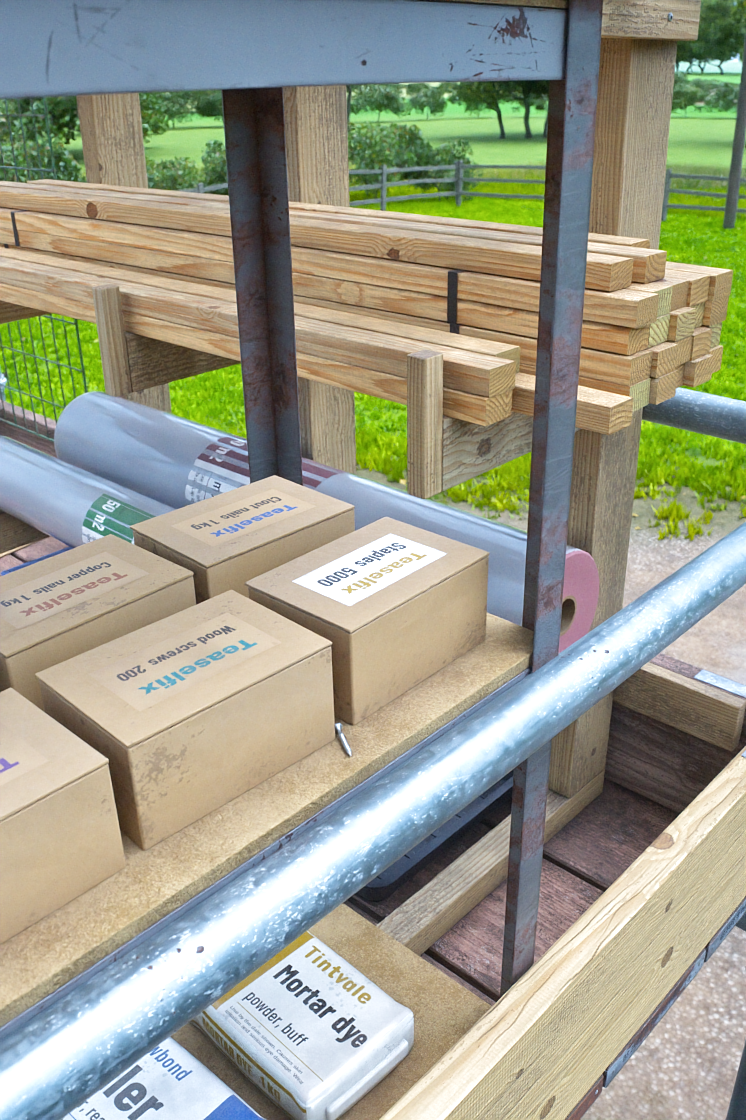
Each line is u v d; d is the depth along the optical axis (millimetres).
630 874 1013
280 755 628
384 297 1050
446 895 1233
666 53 1023
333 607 670
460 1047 834
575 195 618
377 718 684
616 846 1371
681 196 29002
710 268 987
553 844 1377
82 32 363
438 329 1014
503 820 1356
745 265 18945
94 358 13308
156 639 636
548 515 707
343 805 626
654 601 848
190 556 744
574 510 1217
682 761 1387
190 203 1324
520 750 700
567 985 893
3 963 497
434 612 710
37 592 695
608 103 1011
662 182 1091
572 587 1176
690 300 941
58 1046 469
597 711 1372
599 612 1286
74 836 524
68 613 668
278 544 775
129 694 580
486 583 751
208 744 580
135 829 568
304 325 1007
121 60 378
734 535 965
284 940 558
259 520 800
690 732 1328
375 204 28343
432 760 659
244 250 839
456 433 910
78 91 369
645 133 1037
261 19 418
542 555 718
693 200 27189
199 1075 863
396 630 681
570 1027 931
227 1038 915
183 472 1507
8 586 705
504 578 1147
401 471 9394
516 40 541
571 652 778
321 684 636
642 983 1058
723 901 1202
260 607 672
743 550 942
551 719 724
